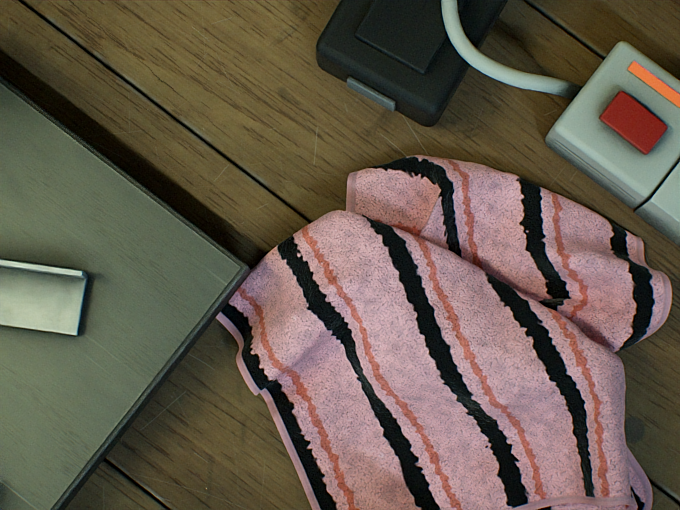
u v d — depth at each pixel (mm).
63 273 863
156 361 880
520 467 901
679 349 919
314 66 935
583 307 910
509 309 890
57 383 879
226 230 927
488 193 913
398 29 883
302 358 894
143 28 938
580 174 928
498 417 893
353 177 918
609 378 871
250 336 908
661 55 934
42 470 875
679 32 935
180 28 938
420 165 915
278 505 912
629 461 909
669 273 923
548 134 909
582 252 900
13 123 893
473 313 883
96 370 880
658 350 919
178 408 917
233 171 930
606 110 873
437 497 910
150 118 933
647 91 882
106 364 880
